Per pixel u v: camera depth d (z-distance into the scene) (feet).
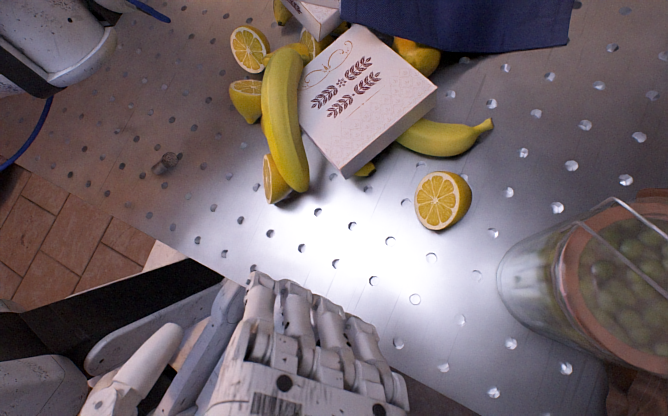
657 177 1.066
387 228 1.263
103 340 1.645
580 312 0.611
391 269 1.222
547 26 1.258
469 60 1.341
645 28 1.188
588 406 0.972
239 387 0.331
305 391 0.360
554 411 0.991
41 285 4.855
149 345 0.422
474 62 1.333
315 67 1.249
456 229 1.194
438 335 1.126
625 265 0.674
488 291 1.118
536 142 1.193
